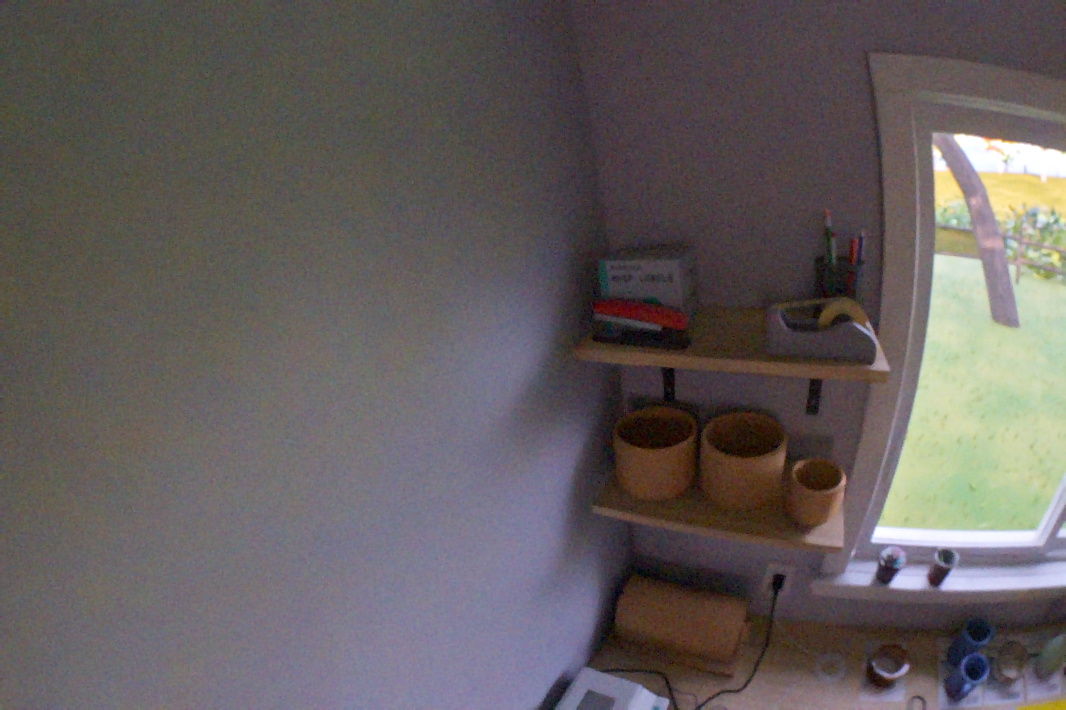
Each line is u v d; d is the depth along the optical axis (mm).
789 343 494
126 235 187
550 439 655
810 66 490
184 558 221
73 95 130
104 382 181
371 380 376
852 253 496
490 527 538
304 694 290
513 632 599
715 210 667
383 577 387
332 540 338
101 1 118
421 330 425
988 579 525
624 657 897
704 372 785
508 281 543
